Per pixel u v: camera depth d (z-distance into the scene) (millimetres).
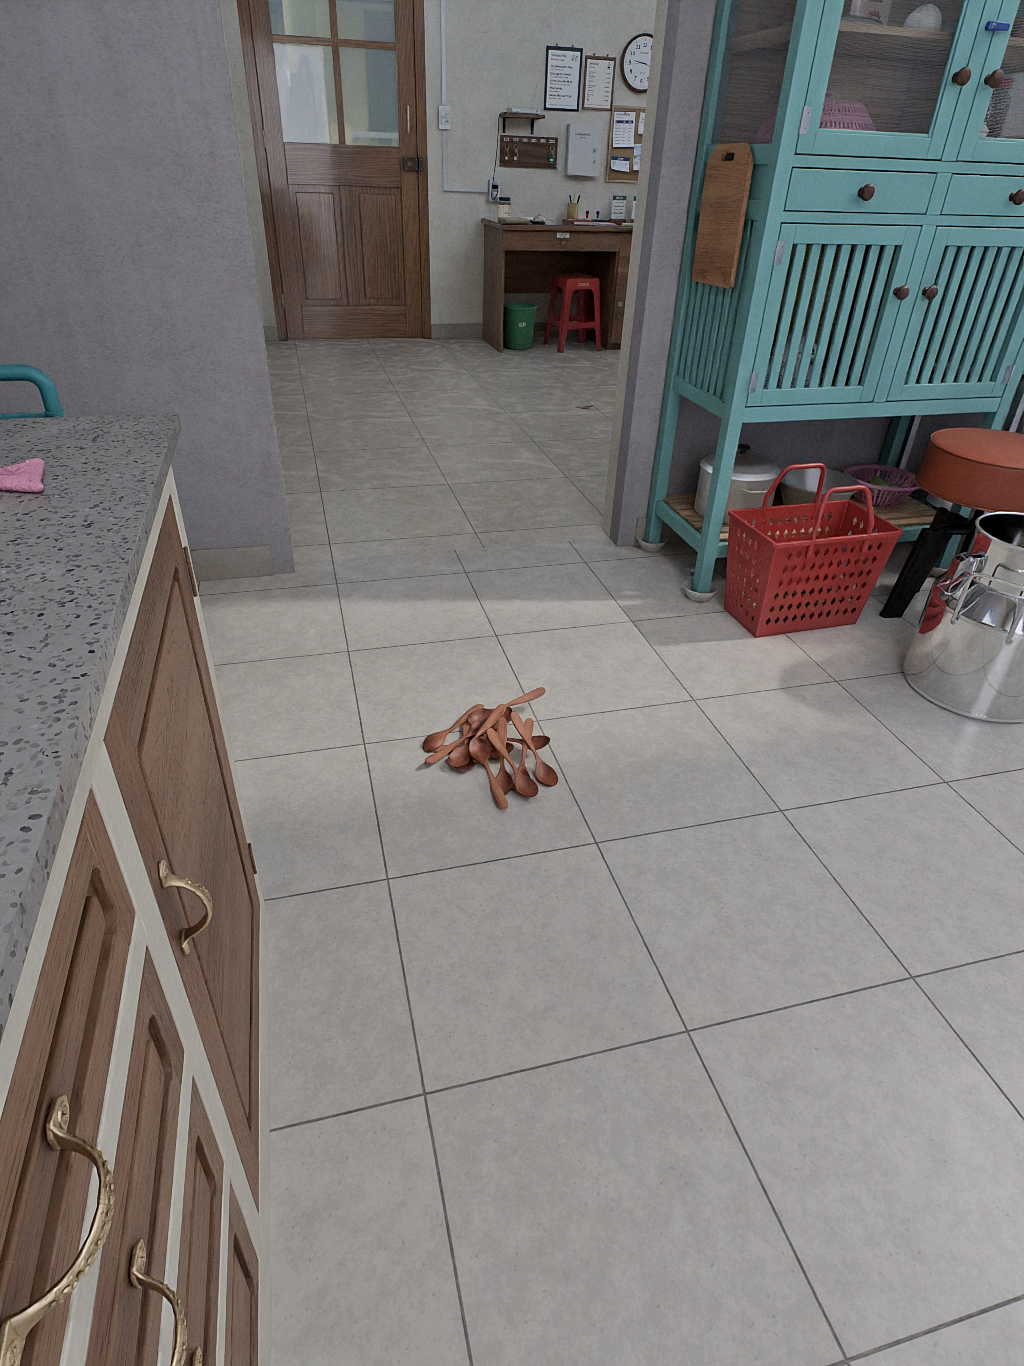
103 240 1841
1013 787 1669
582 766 1682
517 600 2309
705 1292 901
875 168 1796
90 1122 397
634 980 1244
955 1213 978
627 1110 1072
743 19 1904
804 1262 929
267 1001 1178
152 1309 461
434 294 5468
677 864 1454
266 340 5350
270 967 1243
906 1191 998
